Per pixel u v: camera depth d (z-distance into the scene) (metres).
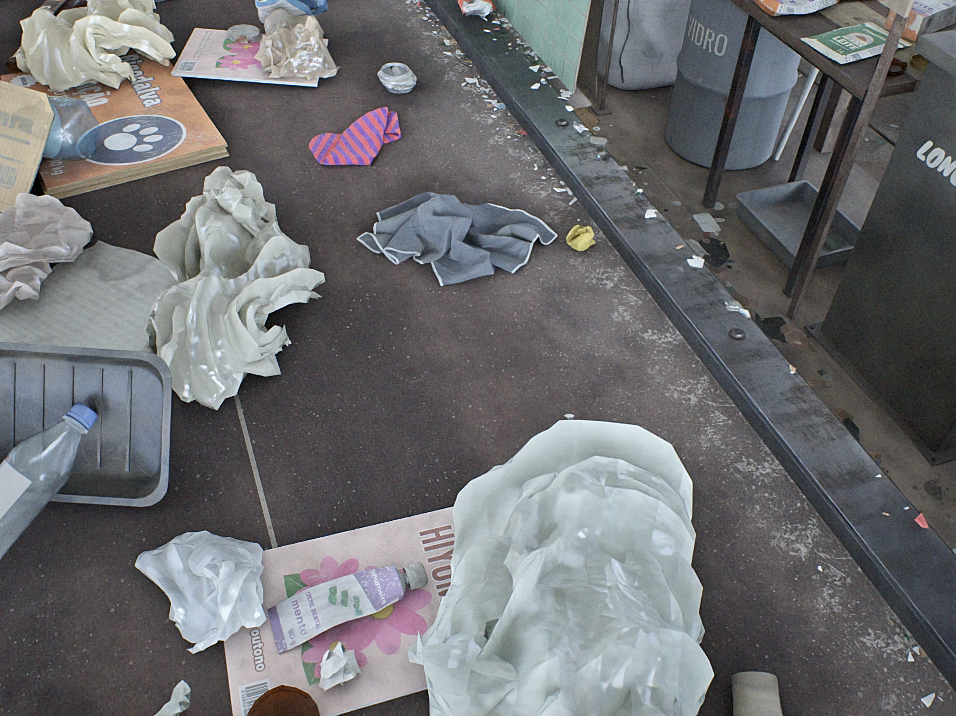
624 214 1.448
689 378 1.242
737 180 3.104
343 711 0.896
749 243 2.854
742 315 1.285
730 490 1.108
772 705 0.889
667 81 3.511
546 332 1.298
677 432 1.172
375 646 0.943
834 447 1.116
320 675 0.918
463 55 1.883
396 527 1.048
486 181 1.564
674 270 1.352
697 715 0.907
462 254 1.382
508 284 1.371
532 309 1.332
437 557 1.021
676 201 2.997
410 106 1.735
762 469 1.133
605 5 3.359
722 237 2.872
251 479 1.097
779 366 1.214
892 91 2.171
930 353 2.190
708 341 1.244
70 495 1.044
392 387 1.212
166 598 0.980
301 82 1.758
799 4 2.400
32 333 1.246
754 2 2.461
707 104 2.995
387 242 1.414
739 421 1.189
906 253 2.190
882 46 2.269
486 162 1.606
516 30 1.925
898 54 2.269
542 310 1.331
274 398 1.191
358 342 1.271
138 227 1.441
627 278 1.390
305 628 0.941
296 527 1.050
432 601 0.982
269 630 0.952
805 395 1.178
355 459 1.124
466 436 1.156
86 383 1.072
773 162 3.192
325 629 0.934
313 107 1.721
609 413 1.192
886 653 0.962
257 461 1.117
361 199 1.514
